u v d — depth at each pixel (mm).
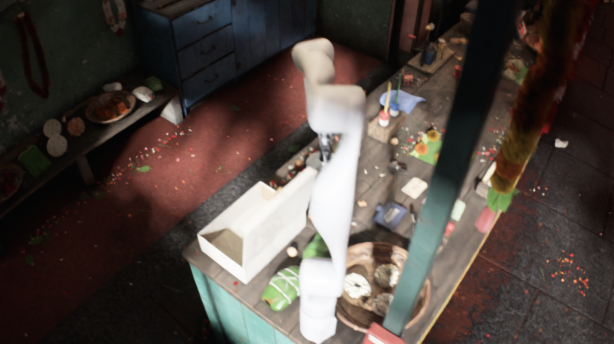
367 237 1513
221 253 1350
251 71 3497
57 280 2115
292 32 3602
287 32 3548
